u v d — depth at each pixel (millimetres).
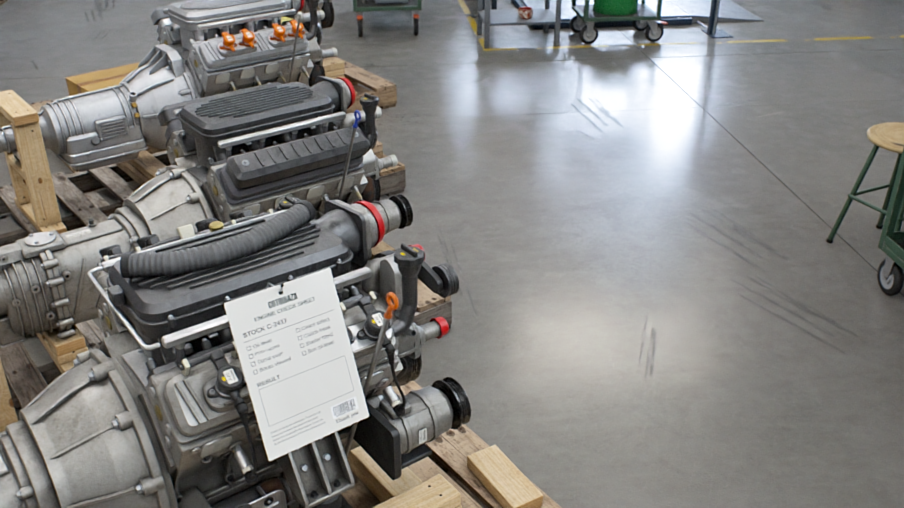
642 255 3665
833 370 2968
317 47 3922
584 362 3007
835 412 2775
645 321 3229
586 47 6381
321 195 2878
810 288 3434
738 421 2736
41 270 2580
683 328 3189
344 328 1676
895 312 3284
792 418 2749
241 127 2753
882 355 3044
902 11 7329
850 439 2663
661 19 6893
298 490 1829
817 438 2667
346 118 3021
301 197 2820
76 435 1681
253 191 2659
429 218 3964
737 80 5712
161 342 1687
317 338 1646
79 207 3749
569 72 5859
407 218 3074
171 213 2720
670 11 7050
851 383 2905
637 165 4493
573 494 2461
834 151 4659
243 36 3572
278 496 1845
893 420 2741
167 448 1684
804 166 4483
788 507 2419
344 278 1808
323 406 1655
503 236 3813
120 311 1874
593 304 3331
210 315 1719
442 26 6894
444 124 5005
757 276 3515
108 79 4438
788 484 2496
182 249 1837
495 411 2778
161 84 3618
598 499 2444
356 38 6587
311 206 1917
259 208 2727
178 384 1590
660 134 4872
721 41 6520
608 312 3282
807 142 4770
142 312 1655
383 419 1910
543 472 2538
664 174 4394
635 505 2425
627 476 2524
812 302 3345
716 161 4539
